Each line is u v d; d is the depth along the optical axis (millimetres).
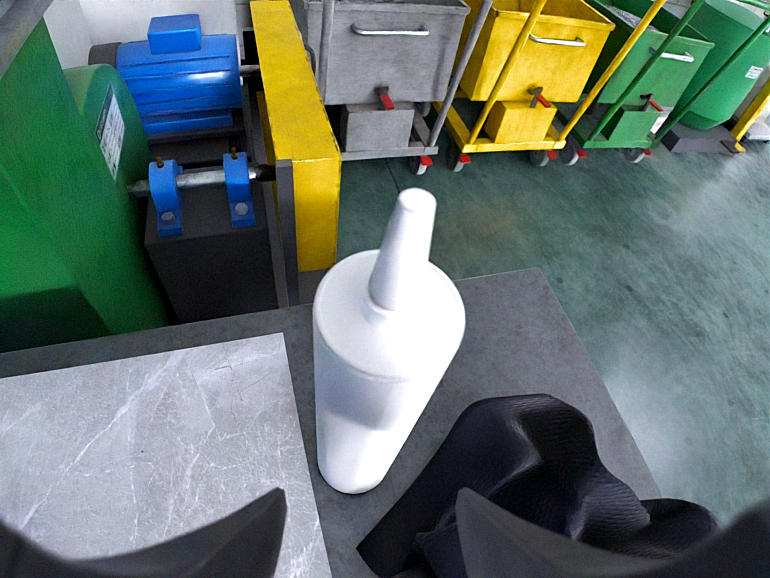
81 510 242
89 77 459
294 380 322
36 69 317
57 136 359
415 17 1236
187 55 716
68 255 364
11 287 353
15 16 259
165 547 72
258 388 311
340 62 1294
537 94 1546
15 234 311
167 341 324
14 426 263
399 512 274
